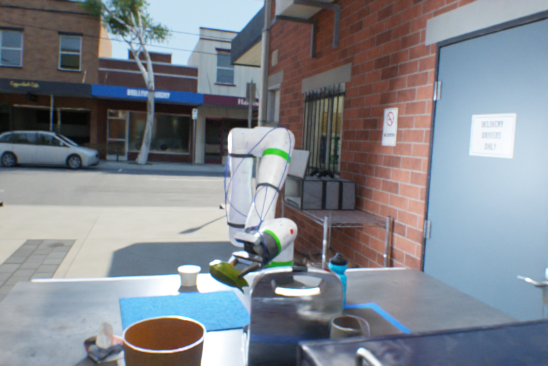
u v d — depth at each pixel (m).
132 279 1.917
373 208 3.379
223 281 1.377
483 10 2.304
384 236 3.214
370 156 3.446
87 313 1.531
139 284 1.859
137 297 1.700
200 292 1.793
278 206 5.811
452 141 2.536
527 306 1.993
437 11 2.692
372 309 1.731
